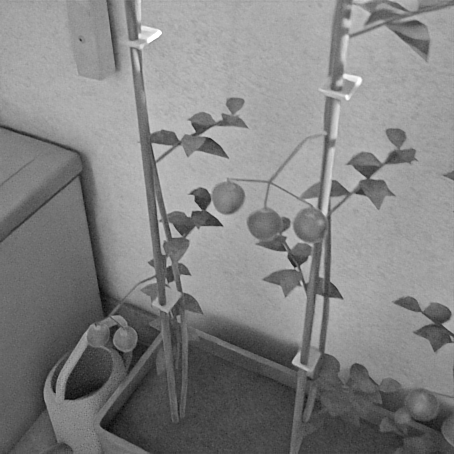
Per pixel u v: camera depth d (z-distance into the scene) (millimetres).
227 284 1100
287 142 856
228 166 934
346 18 463
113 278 1261
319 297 1008
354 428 967
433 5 443
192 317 1210
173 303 805
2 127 1140
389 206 839
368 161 600
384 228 864
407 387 1035
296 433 822
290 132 844
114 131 1006
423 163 776
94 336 748
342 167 837
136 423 975
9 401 1093
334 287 705
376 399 812
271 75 805
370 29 476
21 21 959
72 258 1124
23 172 1001
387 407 1091
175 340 929
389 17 436
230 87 847
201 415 985
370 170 611
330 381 741
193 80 870
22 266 1005
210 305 1160
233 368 1049
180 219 773
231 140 901
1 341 1019
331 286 705
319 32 739
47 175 995
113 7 861
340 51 480
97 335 748
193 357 1066
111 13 868
